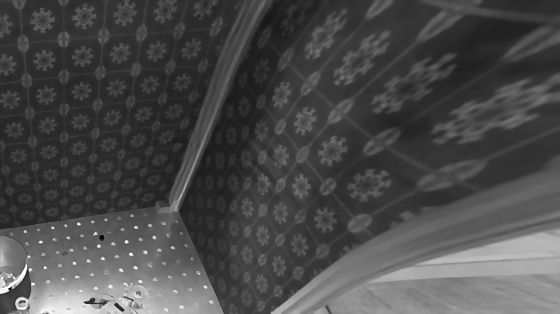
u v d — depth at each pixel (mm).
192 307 1071
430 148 493
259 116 748
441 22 502
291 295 745
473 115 475
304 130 634
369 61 544
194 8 694
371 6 554
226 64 772
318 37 605
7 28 669
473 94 477
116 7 667
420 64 507
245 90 777
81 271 1142
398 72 520
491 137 467
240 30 711
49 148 960
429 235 464
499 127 465
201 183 1069
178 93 871
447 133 485
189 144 1023
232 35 741
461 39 489
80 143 964
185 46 760
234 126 848
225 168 926
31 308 1078
